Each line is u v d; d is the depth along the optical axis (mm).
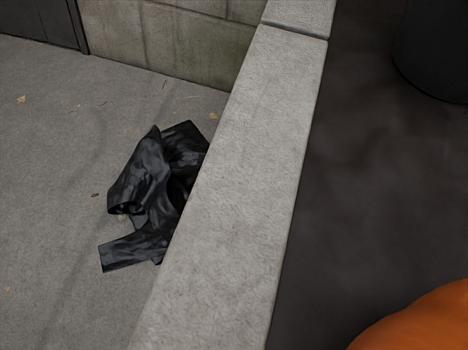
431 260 289
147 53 903
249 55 401
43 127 816
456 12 304
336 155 340
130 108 870
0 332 574
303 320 255
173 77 942
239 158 323
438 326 148
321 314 259
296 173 319
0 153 768
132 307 624
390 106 383
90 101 871
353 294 269
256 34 423
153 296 251
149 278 654
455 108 393
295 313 258
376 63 420
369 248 291
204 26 787
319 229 296
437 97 391
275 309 258
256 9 718
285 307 259
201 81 924
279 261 274
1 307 597
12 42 966
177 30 816
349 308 263
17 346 566
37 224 689
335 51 425
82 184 746
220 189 303
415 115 379
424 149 354
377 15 478
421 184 330
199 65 882
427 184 331
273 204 300
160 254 667
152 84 921
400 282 277
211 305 251
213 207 293
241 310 251
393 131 363
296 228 294
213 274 263
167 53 880
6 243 662
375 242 294
